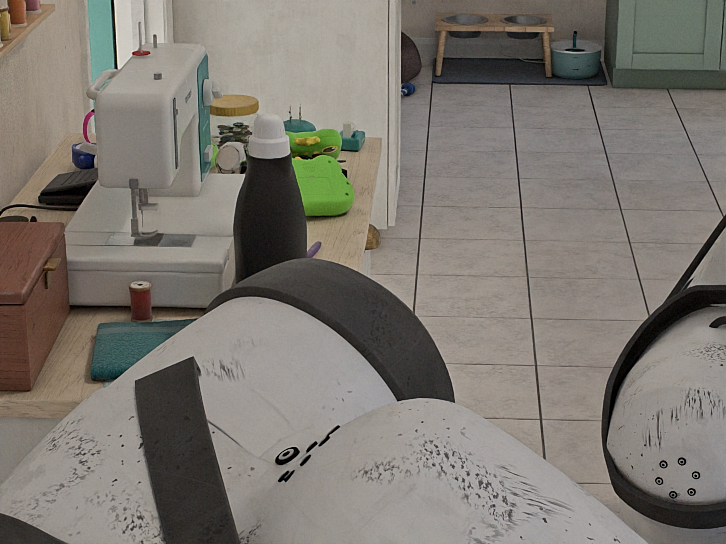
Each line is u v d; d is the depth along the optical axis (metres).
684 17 6.402
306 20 4.577
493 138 5.926
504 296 4.508
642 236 4.958
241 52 4.618
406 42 6.820
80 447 0.555
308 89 4.643
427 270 4.693
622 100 6.410
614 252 4.829
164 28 4.473
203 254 2.366
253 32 4.597
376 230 3.057
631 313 4.394
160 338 2.239
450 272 4.678
